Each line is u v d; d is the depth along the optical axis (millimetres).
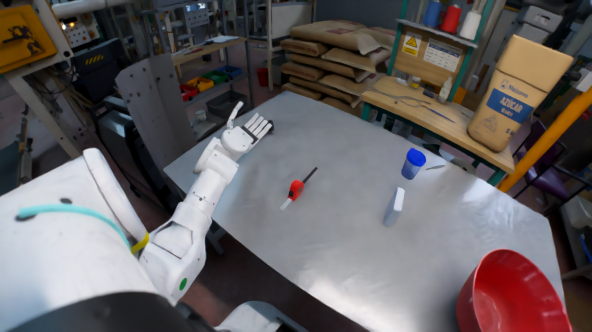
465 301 347
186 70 3596
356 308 450
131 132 854
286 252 551
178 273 335
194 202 446
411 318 422
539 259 488
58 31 1149
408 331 400
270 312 787
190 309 90
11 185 1168
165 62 743
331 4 2596
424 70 1127
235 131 594
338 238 582
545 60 482
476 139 831
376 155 817
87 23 1938
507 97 638
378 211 644
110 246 86
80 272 59
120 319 52
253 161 773
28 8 880
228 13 5123
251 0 3626
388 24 2352
